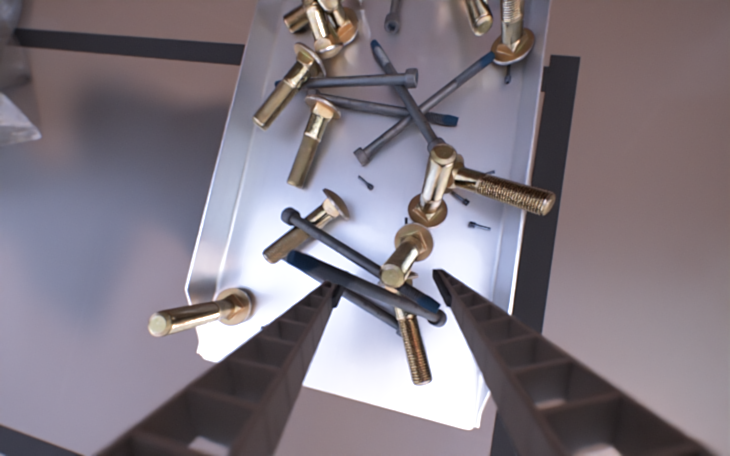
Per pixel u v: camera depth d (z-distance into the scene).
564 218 0.143
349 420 0.145
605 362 0.132
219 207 0.154
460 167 0.135
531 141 0.126
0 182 0.198
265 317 0.157
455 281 0.110
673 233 0.135
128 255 0.176
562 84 0.151
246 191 0.168
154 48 0.193
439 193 0.119
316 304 0.098
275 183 0.166
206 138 0.178
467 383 0.138
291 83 0.152
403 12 0.169
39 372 0.174
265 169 0.169
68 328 0.175
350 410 0.145
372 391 0.144
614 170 0.142
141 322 0.169
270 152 0.170
